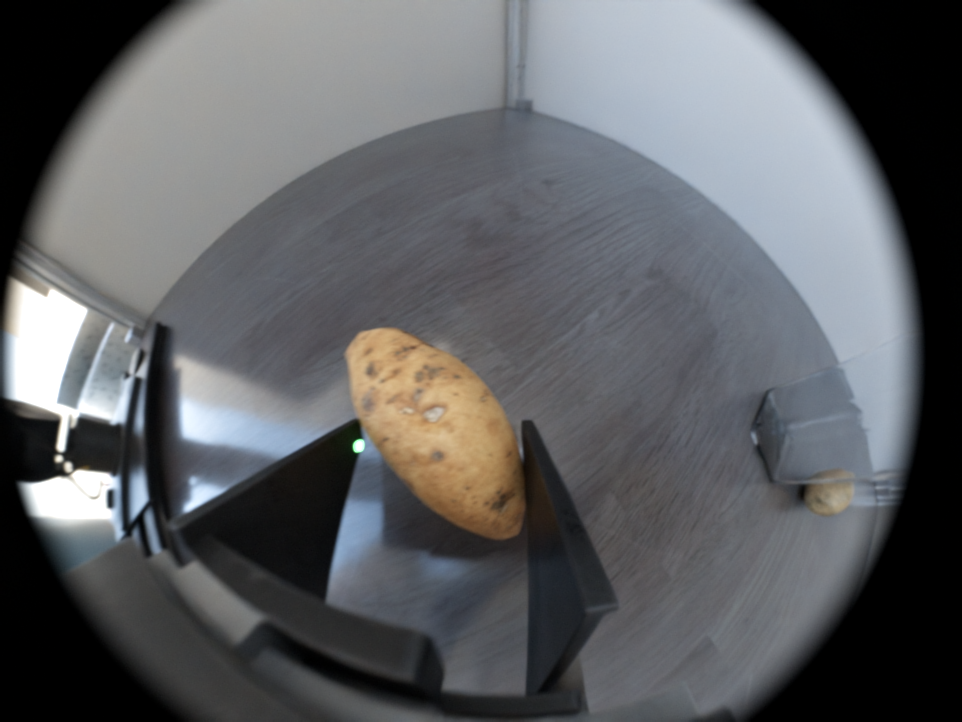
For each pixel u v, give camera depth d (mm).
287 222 211
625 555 79
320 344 138
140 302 183
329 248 176
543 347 126
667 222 167
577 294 137
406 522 97
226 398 130
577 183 192
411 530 96
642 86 150
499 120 296
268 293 165
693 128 142
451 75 247
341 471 77
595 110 242
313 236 188
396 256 161
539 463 53
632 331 125
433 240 165
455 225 170
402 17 122
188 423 124
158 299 213
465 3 120
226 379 136
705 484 85
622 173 206
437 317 138
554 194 183
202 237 224
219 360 144
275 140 201
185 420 125
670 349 118
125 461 81
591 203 176
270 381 132
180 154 111
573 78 216
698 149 159
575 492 96
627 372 116
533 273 146
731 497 77
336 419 119
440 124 301
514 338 129
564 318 132
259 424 121
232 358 143
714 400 102
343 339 138
